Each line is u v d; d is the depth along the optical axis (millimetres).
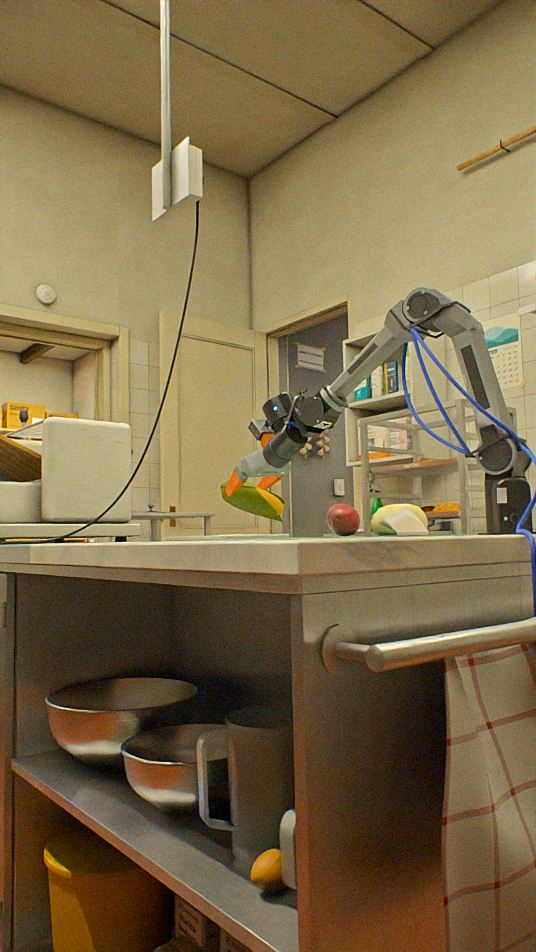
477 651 718
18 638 1356
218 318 4591
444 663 679
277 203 4585
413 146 3680
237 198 4775
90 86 3835
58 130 3992
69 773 1238
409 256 3672
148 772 998
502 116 3257
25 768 1270
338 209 4119
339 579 705
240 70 3711
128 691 1444
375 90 3916
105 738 1178
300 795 663
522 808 734
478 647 714
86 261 4034
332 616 695
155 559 860
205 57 3605
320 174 4258
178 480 4088
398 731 740
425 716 769
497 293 3242
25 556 1225
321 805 666
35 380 7429
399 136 3761
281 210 4549
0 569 1393
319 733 672
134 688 1446
